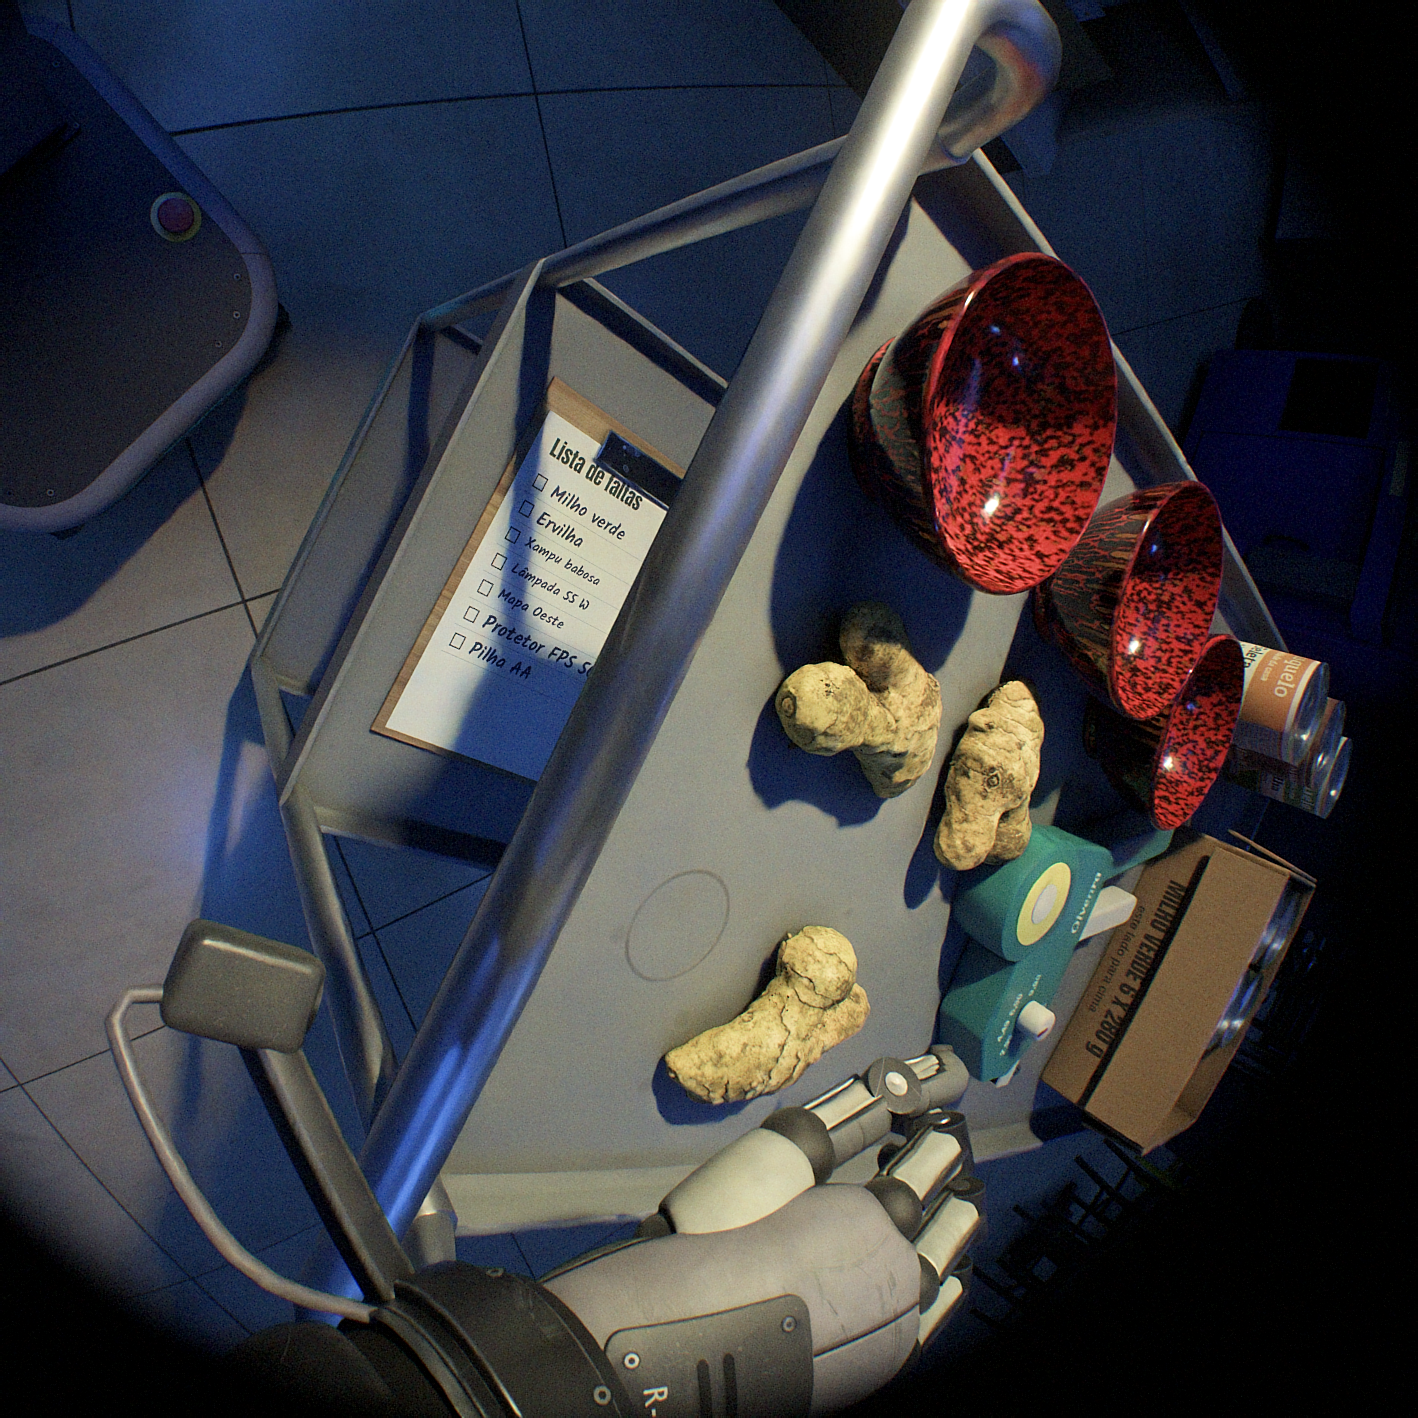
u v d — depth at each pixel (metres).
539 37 1.023
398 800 0.633
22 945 0.955
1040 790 0.449
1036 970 0.432
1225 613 0.544
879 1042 0.428
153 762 0.997
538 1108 0.309
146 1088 0.109
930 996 0.444
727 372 1.298
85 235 0.640
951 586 0.360
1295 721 0.430
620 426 0.651
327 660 0.932
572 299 0.609
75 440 0.675
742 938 0.345
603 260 0.491
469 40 0.980
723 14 1.145
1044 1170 3.173
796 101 1.245
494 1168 0.306
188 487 0.948
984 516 0.323
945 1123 0.170
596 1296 0.120
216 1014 0.119
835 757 0.347
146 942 1.039
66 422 0.668
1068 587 0.363
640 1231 0.139
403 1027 1.278
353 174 0.955
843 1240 0.130
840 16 1.146
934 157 0.266
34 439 0.658
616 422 0.648
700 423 0.693
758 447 0.176
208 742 1.027
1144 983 0.539
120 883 1.006
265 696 0.770
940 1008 0.450
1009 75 0.212
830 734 0.294
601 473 0.651
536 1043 0.300
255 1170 1.200
